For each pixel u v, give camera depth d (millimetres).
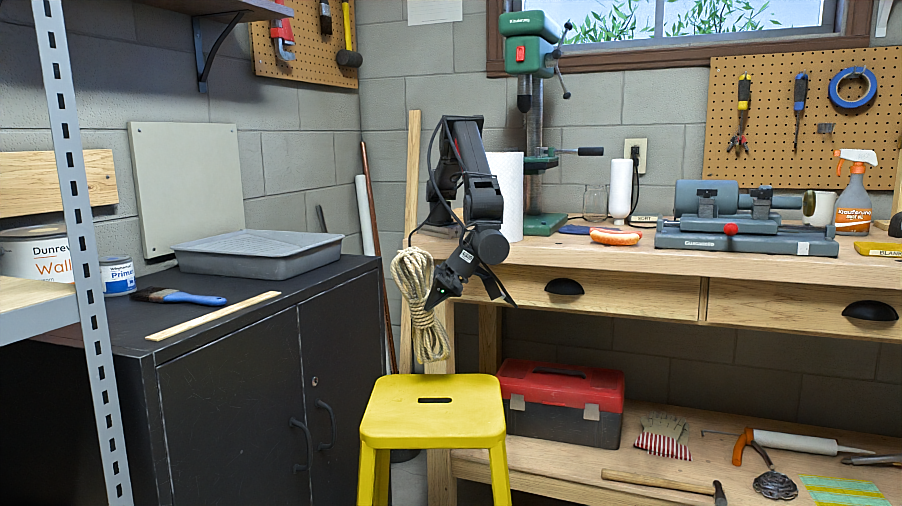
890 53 1591
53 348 914
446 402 1141
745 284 1317
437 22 2068
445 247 1515
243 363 1053
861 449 1629
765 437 1681
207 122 1525
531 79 1585
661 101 1850
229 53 1585
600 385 1720
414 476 2006
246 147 1669
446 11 2048
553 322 2129
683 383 1998
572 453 1686
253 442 1091
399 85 2171
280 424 1166
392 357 2201
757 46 1710
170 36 1400
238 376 1042
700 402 1989
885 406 1784
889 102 1613
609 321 2051
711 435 1772
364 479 1040
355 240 2277
